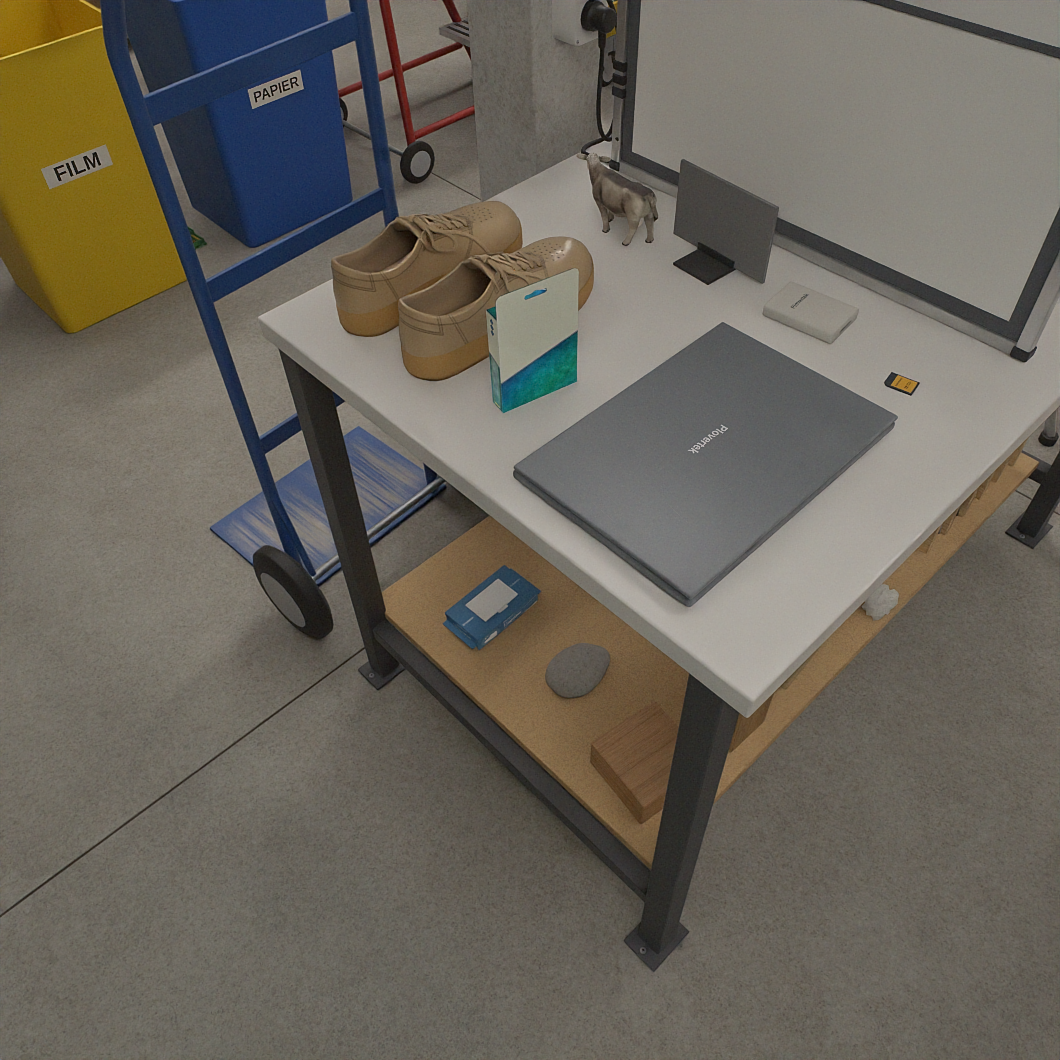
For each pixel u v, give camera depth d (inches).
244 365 89.99
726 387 38.21
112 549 75.01
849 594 32.13
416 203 108.79
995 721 62.61
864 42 37.72
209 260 102.20
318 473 51.11
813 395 37.72
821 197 43.15
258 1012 52.13
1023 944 53.29
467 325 39.19
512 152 55.83
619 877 51.26
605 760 51.47
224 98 91.09
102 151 85.74
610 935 54.29
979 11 33.97
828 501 34.99
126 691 66.19
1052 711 62.98
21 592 72.38
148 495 78.87
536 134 53.56
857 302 43.06
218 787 61.14
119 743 63.49
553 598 61.78
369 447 81.49
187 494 78.82
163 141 120.82
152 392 87.74
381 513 76.30
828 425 36.54
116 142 86.19
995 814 58.38
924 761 60.87
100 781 61.67
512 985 52.66
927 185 39.04
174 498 78.55
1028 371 39.52
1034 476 69.72
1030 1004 51.24
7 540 75.99
